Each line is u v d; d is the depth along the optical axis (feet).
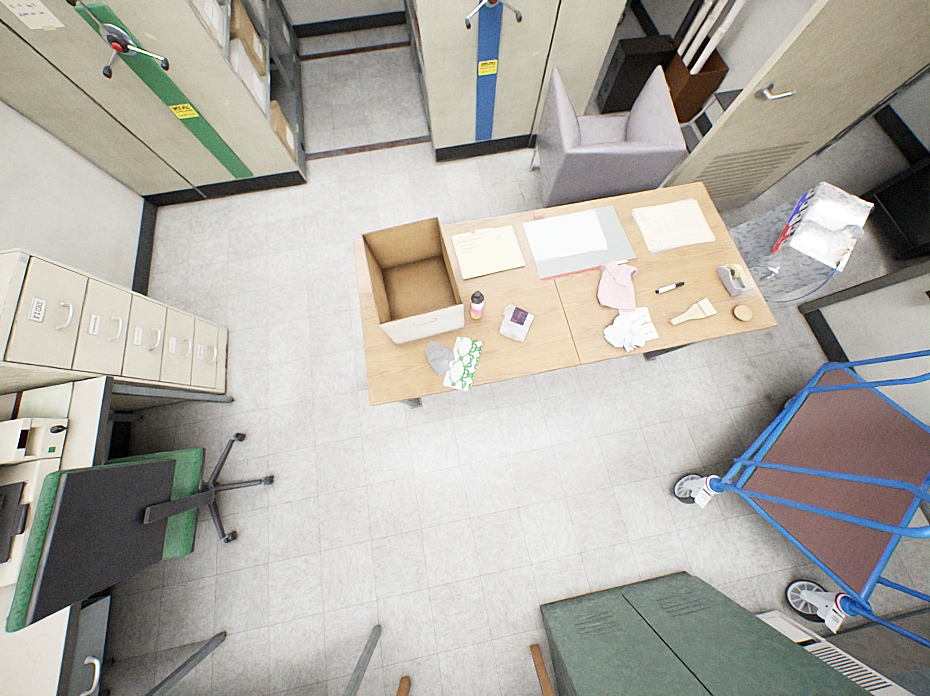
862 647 4.753
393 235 3.681
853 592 4.451
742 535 5.549
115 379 4.365
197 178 7.195
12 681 3.112
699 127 8.372
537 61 6.213
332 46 9.503
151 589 5.365
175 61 5.123
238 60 5.721
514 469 5.897
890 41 4.109
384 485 5.829
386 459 5.965
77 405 3.920
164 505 3.822
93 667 3.408
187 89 5.521
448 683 4.961
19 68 4.846
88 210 6.167
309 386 6.394
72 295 4.036
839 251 4.137
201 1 4.964
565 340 3.997
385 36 9.625
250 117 6.163
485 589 5.331
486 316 4.103
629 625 4.319
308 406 6.274
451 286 4.221
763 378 6.384
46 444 3.604
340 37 9.624
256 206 7.748
